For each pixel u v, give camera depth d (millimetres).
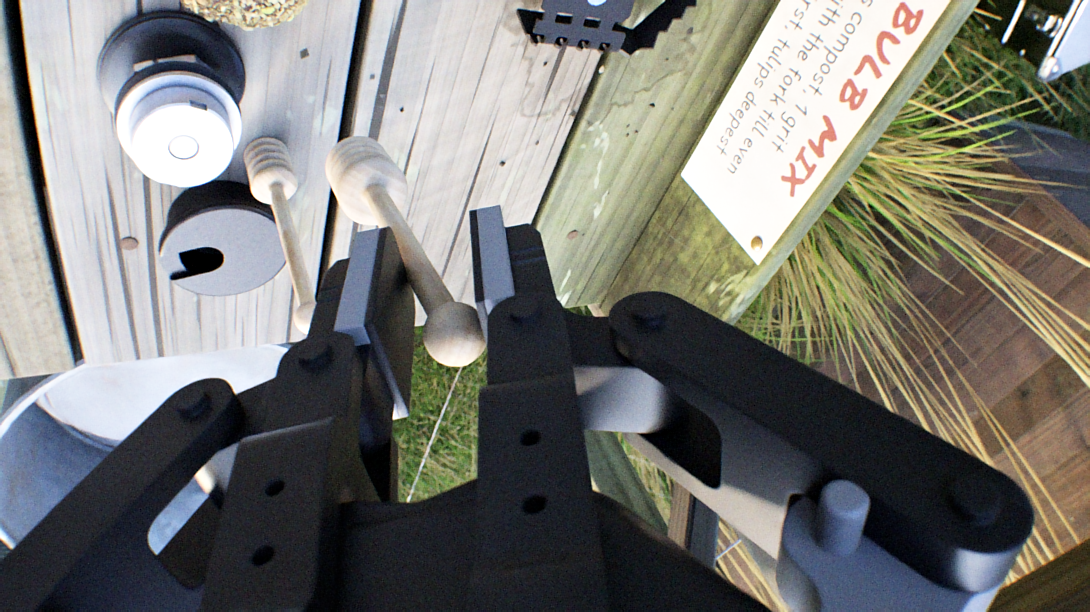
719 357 86
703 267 435
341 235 359
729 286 417
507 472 69
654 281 477
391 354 114
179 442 87
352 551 71
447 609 64
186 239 284
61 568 72
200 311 353
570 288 501
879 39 313
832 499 66
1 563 73
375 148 191
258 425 95
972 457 67
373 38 282
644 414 100
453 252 411
